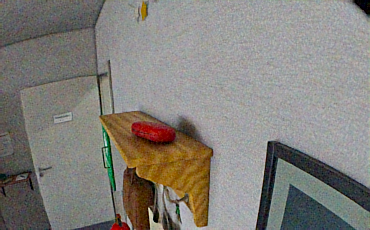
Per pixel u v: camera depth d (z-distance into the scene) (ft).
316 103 0.806
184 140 1.968
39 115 7.932
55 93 7.747
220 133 1.606
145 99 3.153
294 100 0.916
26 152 9.397
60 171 9.294
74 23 6.504
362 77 0.546
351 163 0.732
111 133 2.333
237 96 1.308
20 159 9.454
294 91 0.897
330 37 0.586
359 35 0.448
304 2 0.586
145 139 2.046
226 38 1.201
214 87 1.511
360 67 0.532
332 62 0.643
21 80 7.816
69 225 10.579
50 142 8.591
